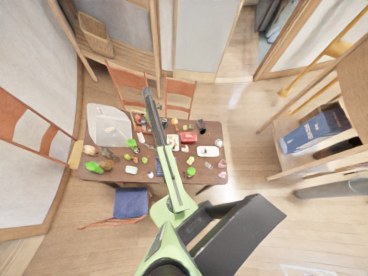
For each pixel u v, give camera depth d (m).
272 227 0.283
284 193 1.795
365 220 1.764
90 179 0.780
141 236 1.382
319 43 2.258
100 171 0.768
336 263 1.569
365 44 1.357
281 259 1.504
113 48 1.874
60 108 1.527
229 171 1.822
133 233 1.382
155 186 1.599
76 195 1.446
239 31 2.666
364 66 1.319
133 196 1.046
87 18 1.756
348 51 1.417
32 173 1.210
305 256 1.551
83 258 1.269
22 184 1.155
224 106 2.216
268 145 2.046
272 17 2.631
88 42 1.747
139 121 0.933
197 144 0.979
